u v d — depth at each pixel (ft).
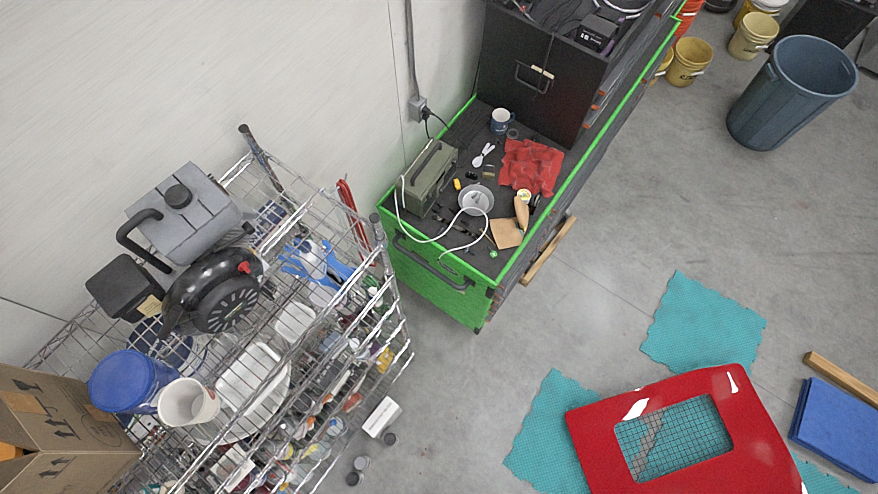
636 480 7.919
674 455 8.255
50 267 3.165
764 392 8.750
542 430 8.436
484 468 8.195
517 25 5.718
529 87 6.312
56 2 2.360
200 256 3.111
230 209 2.796
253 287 3.104
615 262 9.888
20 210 2.784
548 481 8.079
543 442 8.349
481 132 7.047
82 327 3.708
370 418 7.543
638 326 9.297
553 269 9.815
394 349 8.280
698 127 11.437
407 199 6.115
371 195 6.996
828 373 8.743
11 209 2.735
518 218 6.192
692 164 10.966
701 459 8.226
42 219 2.933
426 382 8.823
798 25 11.510
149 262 2.860
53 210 2.964
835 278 9.744
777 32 11.633
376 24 4.773
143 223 2.702
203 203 2.760
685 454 8.262
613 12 6.061
